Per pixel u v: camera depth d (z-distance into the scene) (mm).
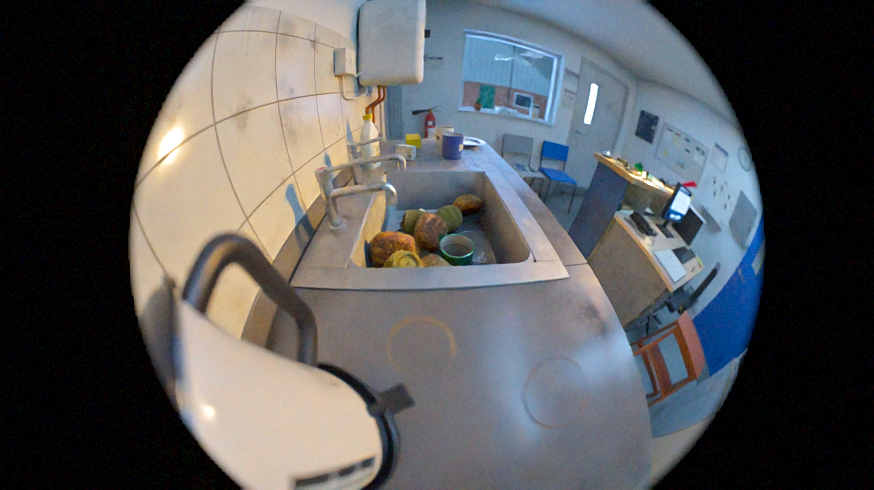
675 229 897
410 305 267
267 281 103
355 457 68
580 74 1326
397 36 381
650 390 600
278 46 106
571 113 1738
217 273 54
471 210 643
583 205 1195
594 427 122
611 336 220
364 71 461
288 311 132
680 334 380
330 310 247
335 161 465
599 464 72
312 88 267
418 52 443
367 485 74
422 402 172
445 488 89
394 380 188
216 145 91
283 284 121
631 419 107
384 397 143
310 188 355
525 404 167
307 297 256
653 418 365
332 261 310
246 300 167
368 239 427
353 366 194
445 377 196
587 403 152
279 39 95
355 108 540
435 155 736
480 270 315
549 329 241
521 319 255
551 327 243
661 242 738
